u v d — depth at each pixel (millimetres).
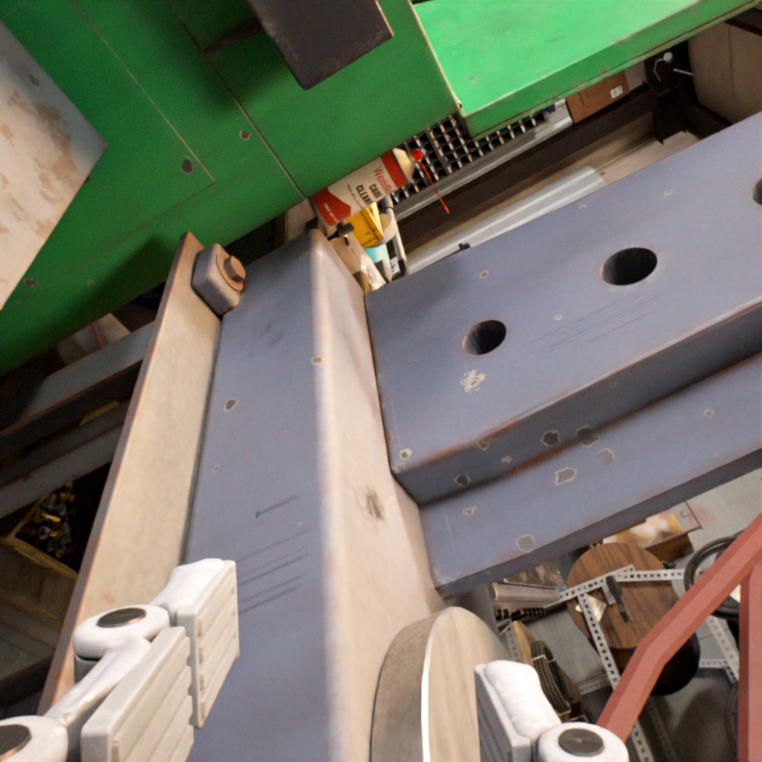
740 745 142
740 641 156
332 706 236
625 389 380
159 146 553
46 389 468
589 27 646
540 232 502
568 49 629
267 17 393
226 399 418
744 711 146
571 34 653
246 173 578
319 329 425
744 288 367
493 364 425
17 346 660
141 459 346
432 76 547
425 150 6039
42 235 381
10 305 629
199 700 108
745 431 350
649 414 388
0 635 904
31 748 68
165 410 387
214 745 248
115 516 309
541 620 3586
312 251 510
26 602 913
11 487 727
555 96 565
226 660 124
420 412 428
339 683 242
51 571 962
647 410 390
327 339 419
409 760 218
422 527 413
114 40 500
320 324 430
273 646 266
